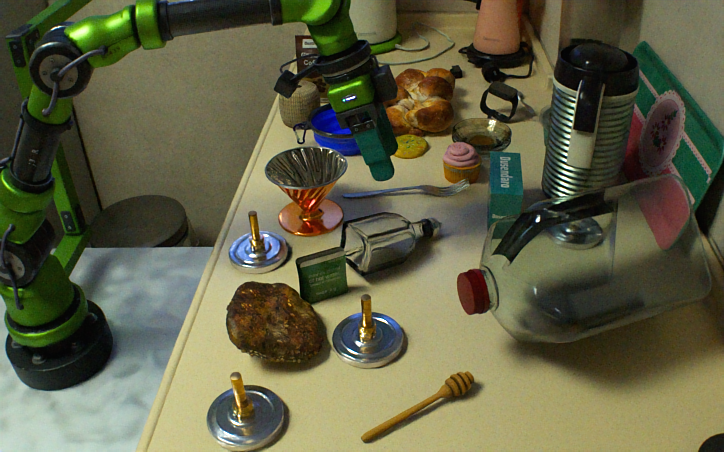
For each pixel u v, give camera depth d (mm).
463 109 1258
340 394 701
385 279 856
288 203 1009
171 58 1763
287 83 811
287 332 731
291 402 693
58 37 699
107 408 916
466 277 675
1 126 1492
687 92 894
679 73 949
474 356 739
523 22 1583
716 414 647
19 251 840
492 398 688
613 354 730
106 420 898
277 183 890
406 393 699
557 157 939
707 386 680
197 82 1801
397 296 828
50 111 733
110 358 1000
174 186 2006
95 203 2016
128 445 862
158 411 681
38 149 775
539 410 671
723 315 754
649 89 1042
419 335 770
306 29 1670
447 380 686
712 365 704
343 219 969
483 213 971
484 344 754
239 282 859
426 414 674
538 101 1281
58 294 921
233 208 998
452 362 733
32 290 883
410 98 1181
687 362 711
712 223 840
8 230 818
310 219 960
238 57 1752
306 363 739
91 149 1946
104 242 1667
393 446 643
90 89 1829
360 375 722
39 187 810
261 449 643
